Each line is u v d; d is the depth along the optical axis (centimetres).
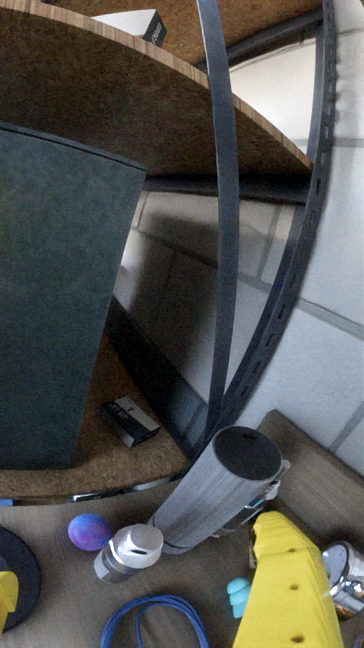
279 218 33.1
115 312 76.9
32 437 21.3
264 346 26.4
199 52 47.8
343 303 22.6
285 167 26.0
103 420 37.3
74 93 22.0
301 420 22.7
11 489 18.3
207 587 7.9
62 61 15.5
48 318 19.3
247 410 30.2
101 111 26.2
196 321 44.7
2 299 17.2
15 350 18.5
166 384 48.0
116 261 20.7
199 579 8.8
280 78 34.0
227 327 22.5
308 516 13.9
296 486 17.1
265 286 33.8
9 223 16.2
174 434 37.8
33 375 19.8
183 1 31.4
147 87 18.1
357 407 17.4
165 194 63.7
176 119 23.6
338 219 24.7
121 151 44.8
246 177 35.1
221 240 19.4
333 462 15.4
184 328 47.2
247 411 30.1
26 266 17.5
